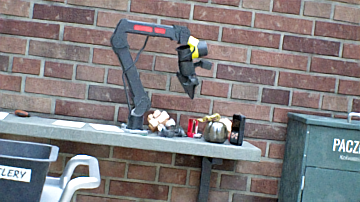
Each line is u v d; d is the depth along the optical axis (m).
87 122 3.917
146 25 3.682
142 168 3.949
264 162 4.002
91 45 3.903
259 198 4.009
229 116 3.979
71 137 3.582
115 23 3.904
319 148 3.663
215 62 3.961
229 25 3.958
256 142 3.994
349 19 4.005
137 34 3.920
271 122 3.999
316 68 4.003
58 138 3.577
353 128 3.661
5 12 3.856
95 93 3.912
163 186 3.963
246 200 4.003
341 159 3.674
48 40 3.884
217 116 3.708
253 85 3.982
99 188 3.935
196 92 3.955
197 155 3.641
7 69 3.870
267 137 3.997
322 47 4.000
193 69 3.745
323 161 3.668
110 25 3.903
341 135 3.669
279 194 3.986
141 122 3.705
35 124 3.566
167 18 3.930
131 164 3.946
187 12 3.932
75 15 3.886
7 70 3.871
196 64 3.764
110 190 3.941
